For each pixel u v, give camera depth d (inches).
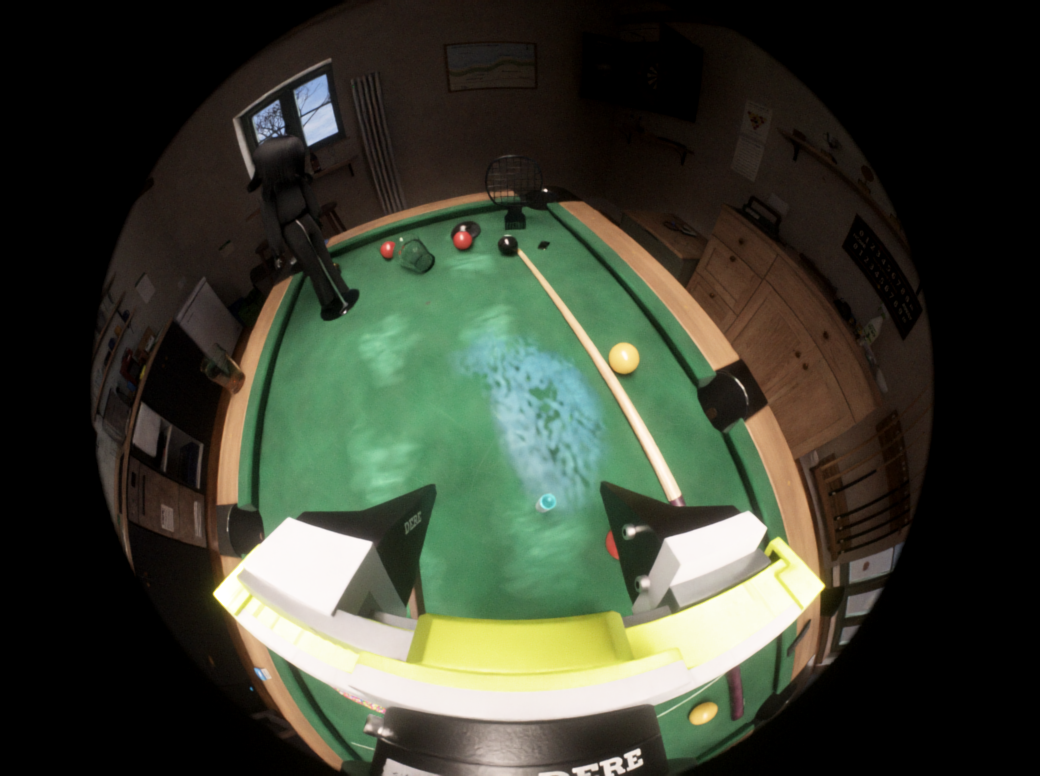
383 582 2.28
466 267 22.38
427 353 17.36
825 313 20.04
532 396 15.49
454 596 9.92
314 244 15.33
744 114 17.12
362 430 14.54
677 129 40.12
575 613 9.31
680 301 17.66
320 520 2.56
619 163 72.64
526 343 17.52
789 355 31.01
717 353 15.00
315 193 55.88
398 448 13.98
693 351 15.08
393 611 2.27
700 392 16.84
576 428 14.39
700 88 21.20
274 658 4.23
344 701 4.53
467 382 16.09
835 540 17.53
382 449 13.94
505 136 62.87
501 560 10.95
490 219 27.90
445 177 71.61
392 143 53.54
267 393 16.15
